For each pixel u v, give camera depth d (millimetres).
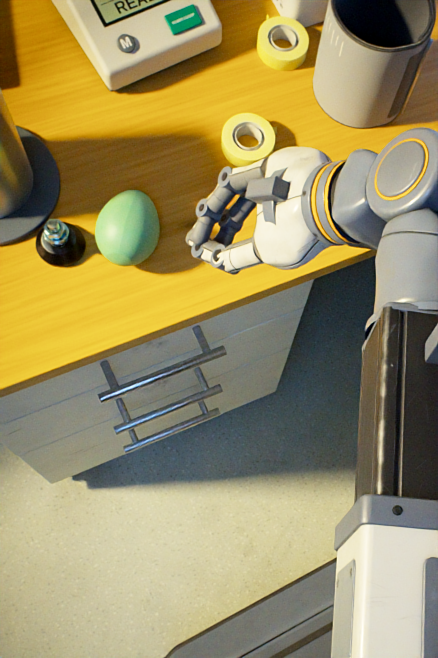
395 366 457
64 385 944
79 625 1415
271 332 1125
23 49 857
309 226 592
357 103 864
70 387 960
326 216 575
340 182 562
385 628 400
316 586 1292
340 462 1573
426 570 411
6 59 851
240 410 1560
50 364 784
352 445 1585
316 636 1231
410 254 493
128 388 922
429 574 411
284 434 1565
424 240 494
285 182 598
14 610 1401
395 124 921
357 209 547
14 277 798
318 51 864
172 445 1520
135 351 944
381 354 462
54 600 1417
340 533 472
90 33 816
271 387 1456
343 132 906
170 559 1470
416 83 939
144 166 851
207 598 1466
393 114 903
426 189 503
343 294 1658
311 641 1229
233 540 1499
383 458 438
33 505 1448
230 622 1273
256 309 1001
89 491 1472
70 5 808
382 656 395
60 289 803
